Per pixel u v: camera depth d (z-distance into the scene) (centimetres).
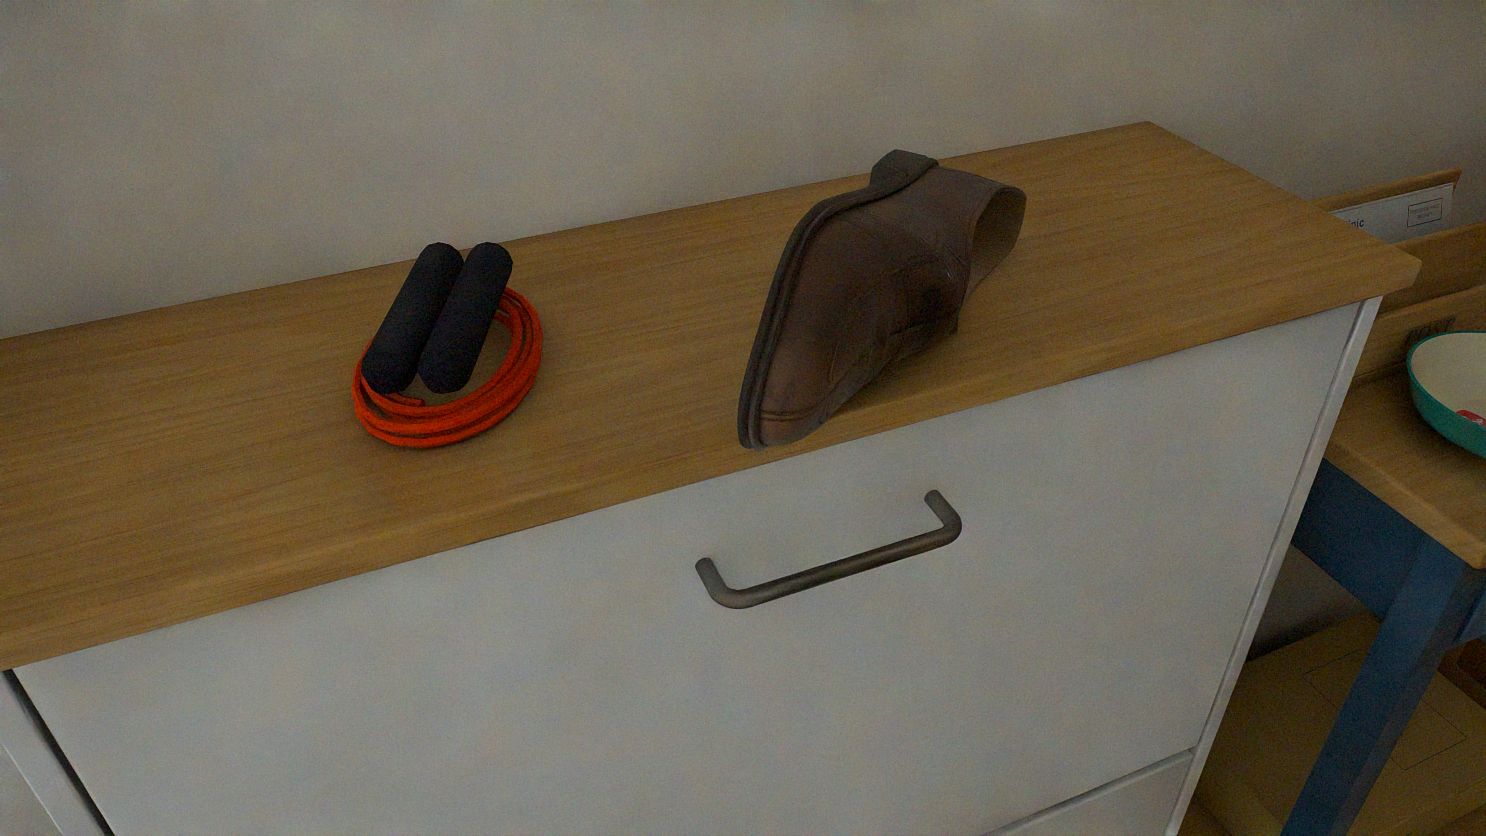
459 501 48.9
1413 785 120.4
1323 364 70.2
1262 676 133.5
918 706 73.3
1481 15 94.8
